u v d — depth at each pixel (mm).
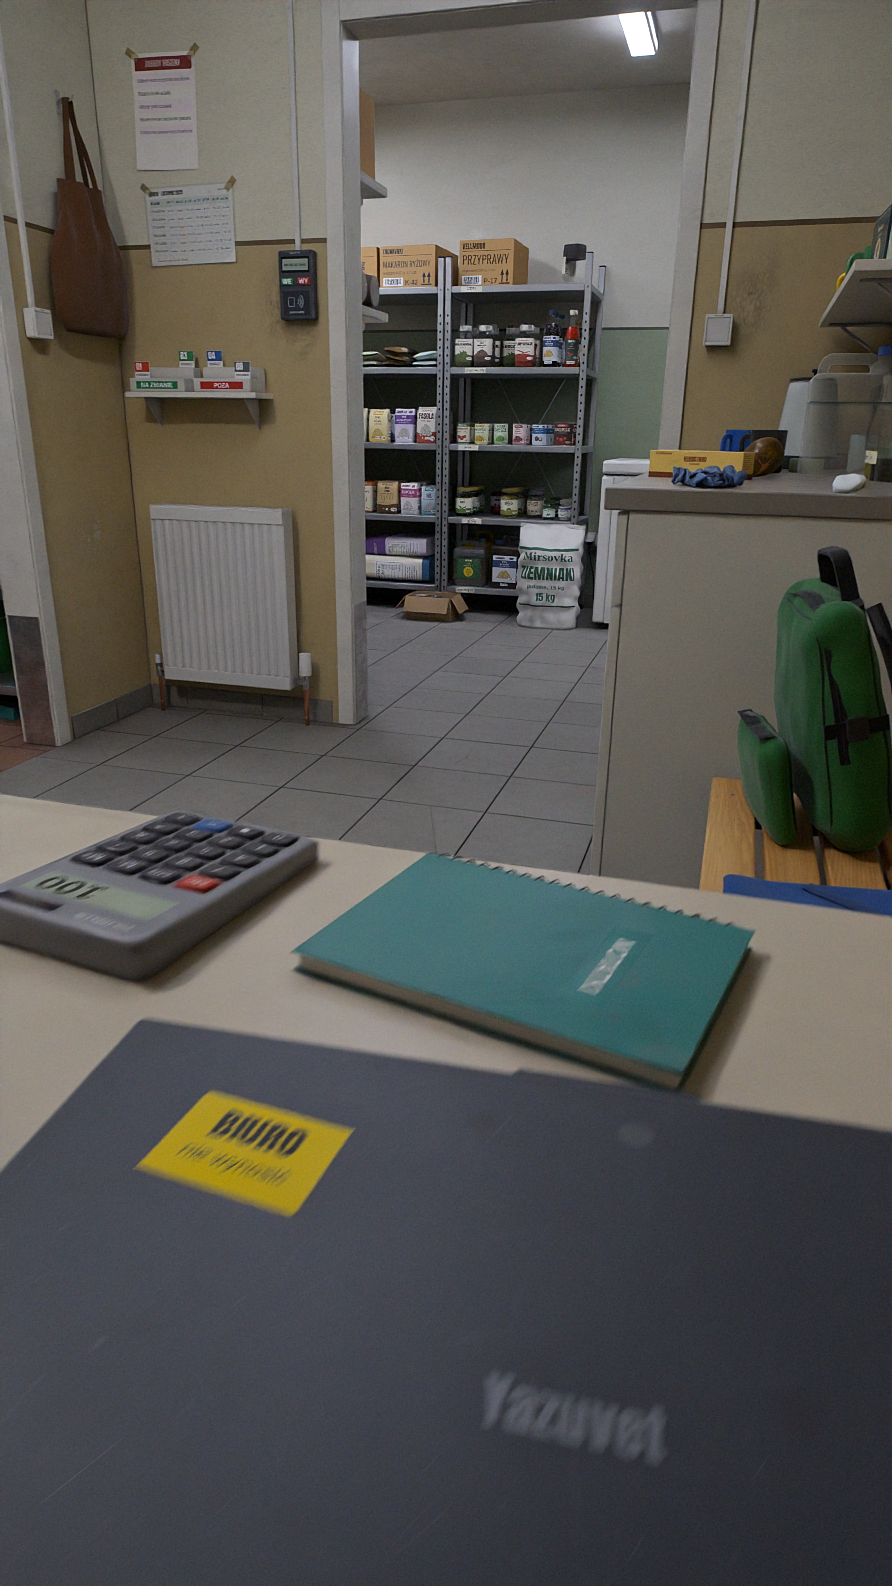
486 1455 196
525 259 5054
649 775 1681
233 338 3054
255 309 3004
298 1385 210
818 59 2399
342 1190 264
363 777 2883
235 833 517
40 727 3097
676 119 4787
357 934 425
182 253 3007
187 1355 216
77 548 3089
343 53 2698
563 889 470
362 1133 285
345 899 480
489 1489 190
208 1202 259
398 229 5323
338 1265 240
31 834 549
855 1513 187
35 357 2813
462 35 4205
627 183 4939
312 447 3100
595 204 5012
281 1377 212
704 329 2635
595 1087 307
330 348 2968
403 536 5546
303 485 3152
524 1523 184
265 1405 205
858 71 2385
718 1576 176
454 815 2609
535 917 442
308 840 517
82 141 2825
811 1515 186
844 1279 239
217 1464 194
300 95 2762
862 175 2453
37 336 2755
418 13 2605
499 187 5112
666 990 386
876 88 2386
